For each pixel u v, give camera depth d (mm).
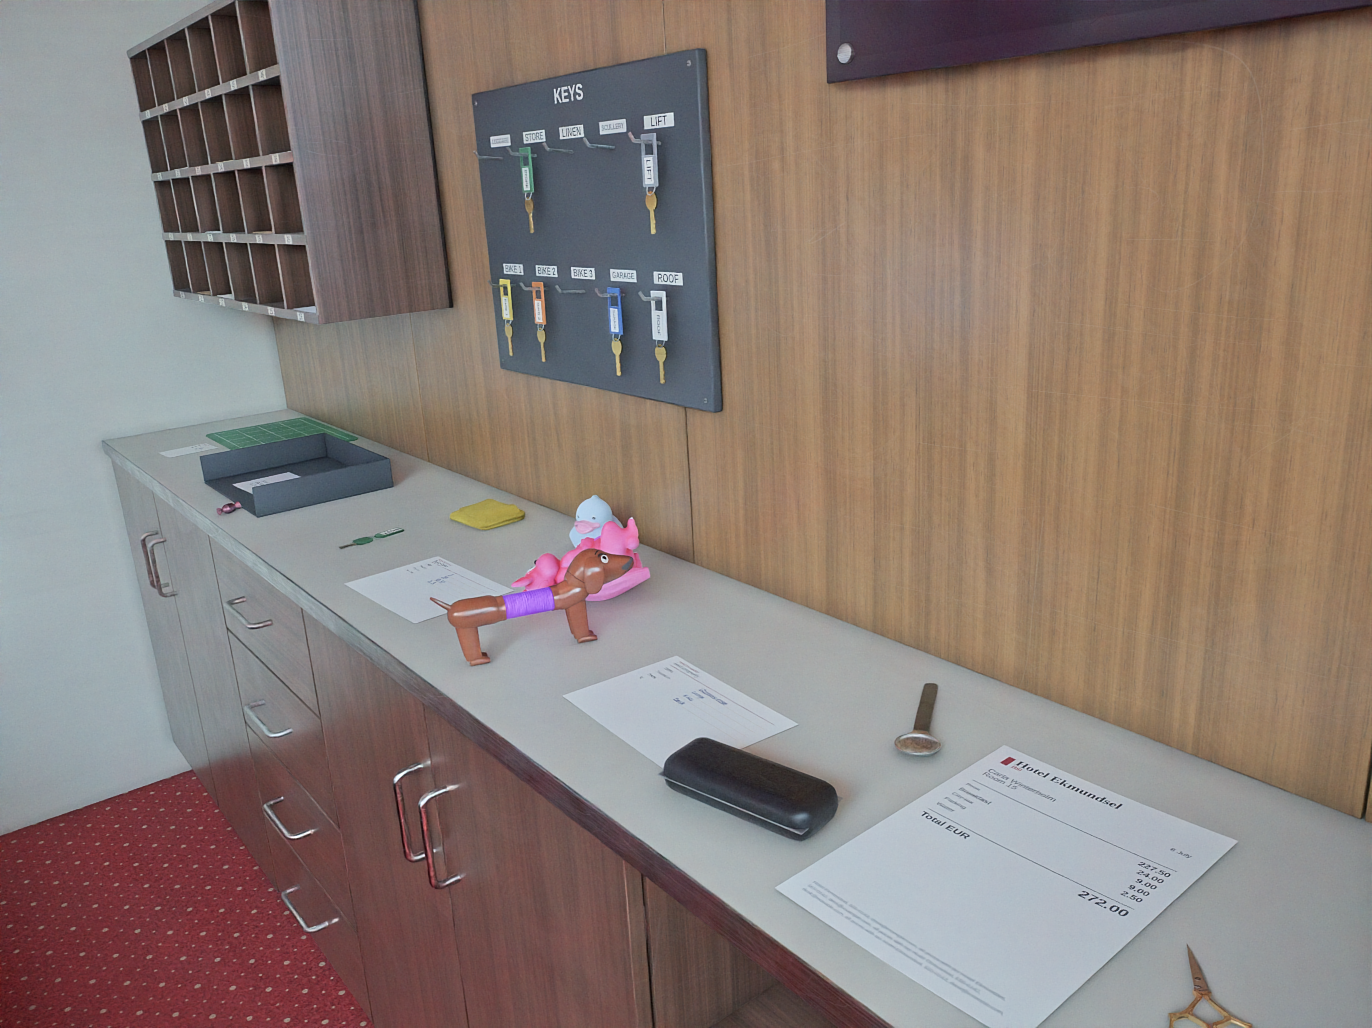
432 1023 1507
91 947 2172
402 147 1797
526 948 1163
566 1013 1116
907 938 754
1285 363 821
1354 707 838
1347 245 770
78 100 2383
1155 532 938
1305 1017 667
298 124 1688
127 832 2566
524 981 1190
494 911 1215
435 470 2094
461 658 1248
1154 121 859
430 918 1407
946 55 962
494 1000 1282
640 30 1335
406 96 1784
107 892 2344
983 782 935
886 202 1091
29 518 2487
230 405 2712
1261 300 825
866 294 1139
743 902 802
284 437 2452
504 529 1708
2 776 2560
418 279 1860
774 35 1160
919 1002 697
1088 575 1002
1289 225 797
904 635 1209
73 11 2345
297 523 1804
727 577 1450
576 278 1546
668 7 1284
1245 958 718
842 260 1155
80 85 2380
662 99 1306
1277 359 825
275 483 1855
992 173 986
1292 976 700
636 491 1576
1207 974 706
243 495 1981
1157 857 823
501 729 1079
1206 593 914
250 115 1929
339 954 1856
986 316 1026
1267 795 895
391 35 1749
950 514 1116
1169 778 928
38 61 2324
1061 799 906
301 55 1671
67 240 2424
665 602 1377
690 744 958
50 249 2407
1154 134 861
